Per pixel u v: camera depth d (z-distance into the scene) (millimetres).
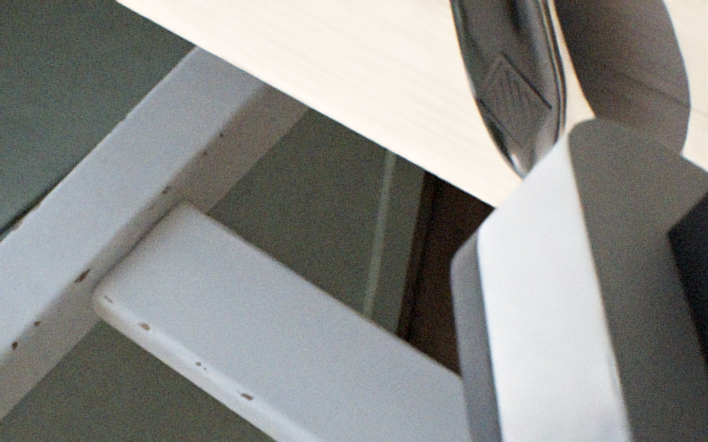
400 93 307
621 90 270
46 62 993
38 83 982
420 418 487
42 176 935
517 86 268
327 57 314
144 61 993
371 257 1391
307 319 508
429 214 1548
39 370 521
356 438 485
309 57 318
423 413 488
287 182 1166
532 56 262
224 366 501
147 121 541
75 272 513
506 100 272
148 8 342
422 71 299
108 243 518
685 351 51
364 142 1241
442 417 486
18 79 984
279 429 493
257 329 507
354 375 496
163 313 512
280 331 506
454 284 59
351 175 1256
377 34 301
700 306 52
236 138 544
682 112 265
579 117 280
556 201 55
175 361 510
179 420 1241
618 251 53
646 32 259
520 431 51
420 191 1377
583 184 55
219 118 538
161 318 511
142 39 1005
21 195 926
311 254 1277
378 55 304
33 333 506
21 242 520
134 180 529
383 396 492
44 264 515
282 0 312
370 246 1374
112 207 524
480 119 297
